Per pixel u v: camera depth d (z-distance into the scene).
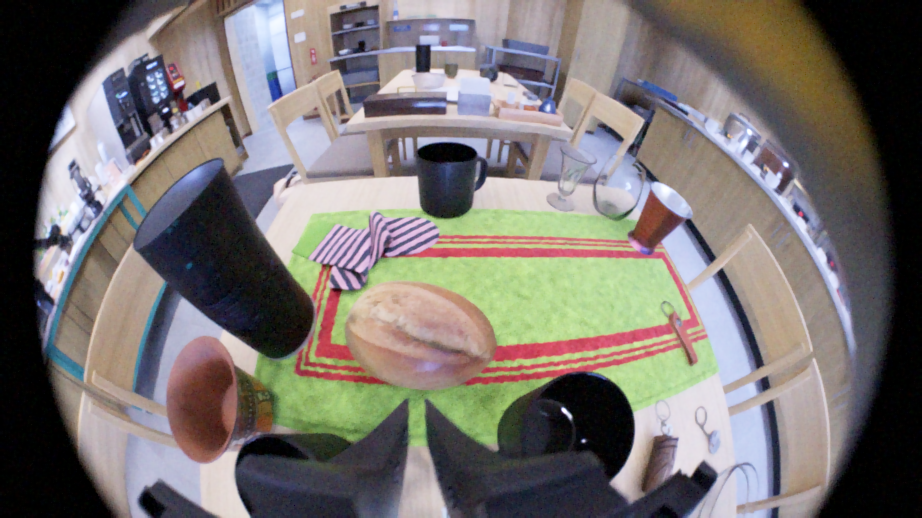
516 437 0.133
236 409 0.111
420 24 1.889
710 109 1.424
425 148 0.345
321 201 0.392
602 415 0.163
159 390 0.519
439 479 0.069
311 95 0.936
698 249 1.506
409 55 1.863
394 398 0.213
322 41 1.827
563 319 0.278
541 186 0.454
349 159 1.019
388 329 0.179
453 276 0.306
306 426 0.181
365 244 0.309
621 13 1.328
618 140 2.778
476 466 0.052
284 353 0.212
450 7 1.738
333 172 0.969
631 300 0.299
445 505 0.062
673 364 0.239
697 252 1.479
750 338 0.952
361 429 0.190
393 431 0.071
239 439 0.114
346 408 0.200
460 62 1.973
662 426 0.181
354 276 0.290
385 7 1.563
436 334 0.183
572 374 0.150
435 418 0.085
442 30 1.978
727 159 1.067
